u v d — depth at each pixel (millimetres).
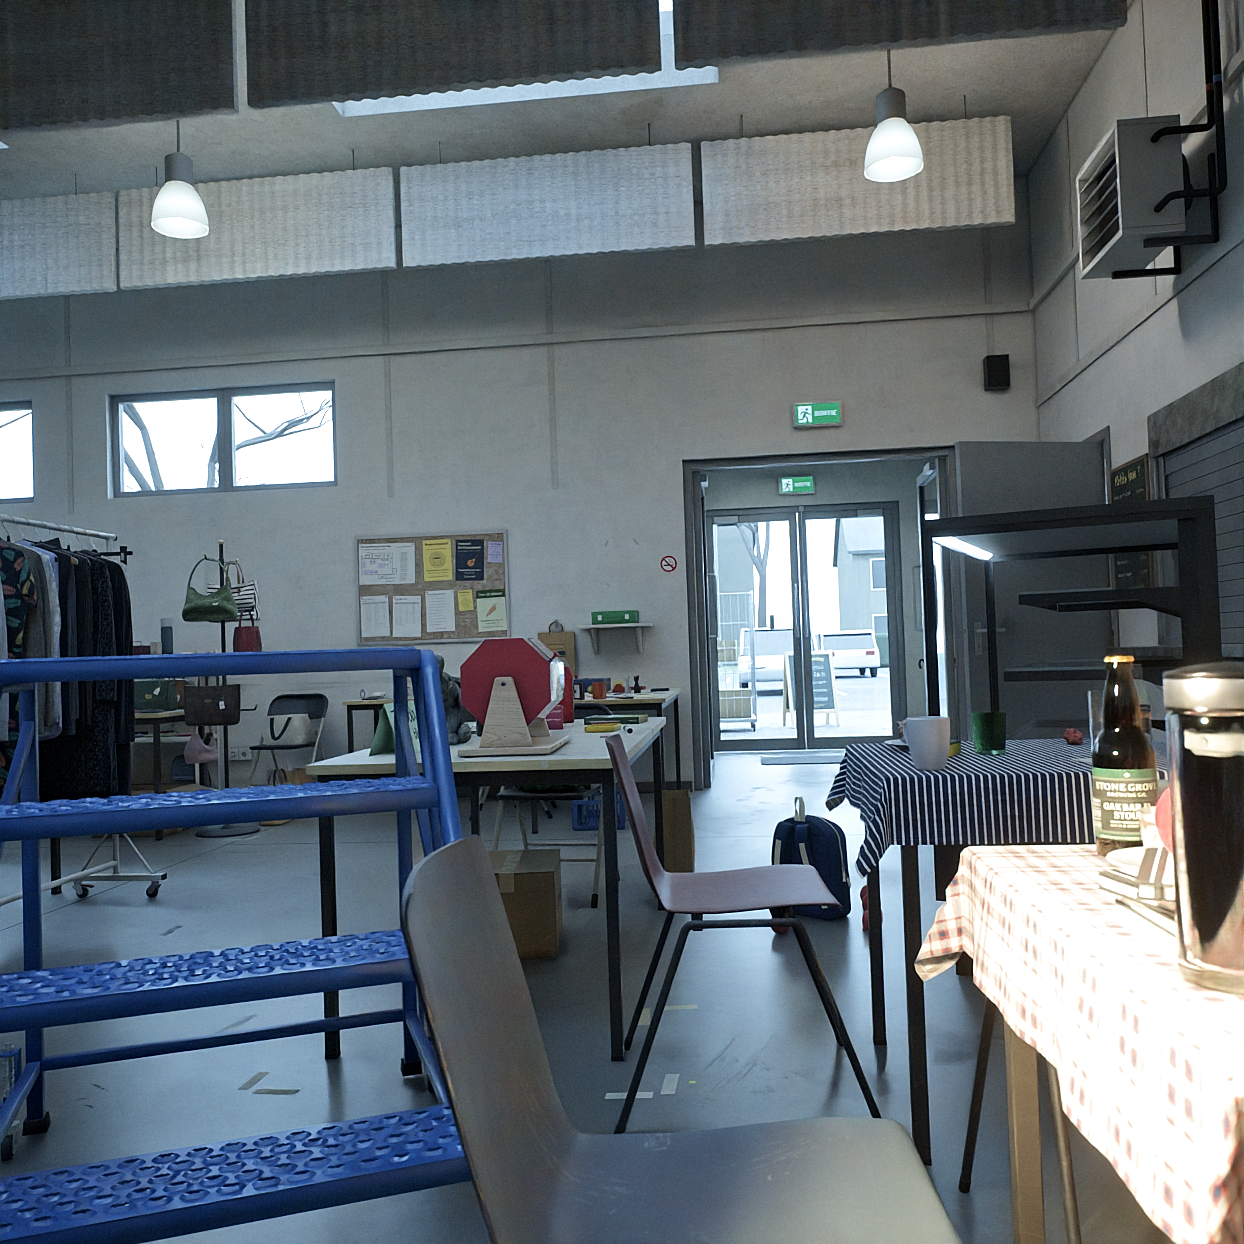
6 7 4803
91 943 3939
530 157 6574
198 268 6792
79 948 3874
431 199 6628
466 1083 932
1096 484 6073
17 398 8230
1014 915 1065
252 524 7998
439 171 6619
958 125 6292
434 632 7813
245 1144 1661
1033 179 7303
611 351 7729
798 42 4408
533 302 7801
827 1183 1079
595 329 7746
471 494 7819
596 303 7749
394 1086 2516
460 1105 863
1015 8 4299
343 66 4622
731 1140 1191
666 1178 1124
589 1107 2361
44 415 8202
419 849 5664
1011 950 1067
